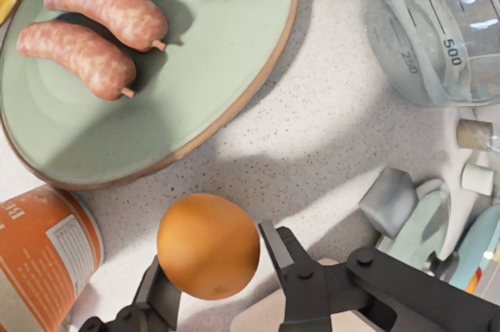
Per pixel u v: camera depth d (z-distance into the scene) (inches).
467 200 6.90
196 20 3.36
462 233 7.54
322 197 4.81
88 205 3.93
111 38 3.10
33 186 3.49
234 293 2.85
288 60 4.12
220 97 3.27
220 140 4.20
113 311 4.53
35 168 2.69
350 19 4.13
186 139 3.20
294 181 4.62
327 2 3.96
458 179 6.19
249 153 4.34
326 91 4.37
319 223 4.94
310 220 4.87
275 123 4.32
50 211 2.69
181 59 3.44
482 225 5.61
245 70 3.25
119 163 3.18
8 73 2.12
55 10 2.24
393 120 4.83
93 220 3.90
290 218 4.77
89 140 3.21
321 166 4.66
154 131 3.30
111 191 3.99
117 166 3.16
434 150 5.41
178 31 3.35
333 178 4.77
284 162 4.50
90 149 3.17
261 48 3.21
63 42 2.10
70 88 3.11
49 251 2.15
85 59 2.32
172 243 2.58
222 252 2.60
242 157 4.34
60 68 2.93
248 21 3.26
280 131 4.37
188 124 3.28
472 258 5.15
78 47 2.23
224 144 4.23
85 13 2.33
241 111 4.17
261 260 4.86
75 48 2.22
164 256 2.63
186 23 3.34
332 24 4.10
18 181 3.32
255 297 5.08
